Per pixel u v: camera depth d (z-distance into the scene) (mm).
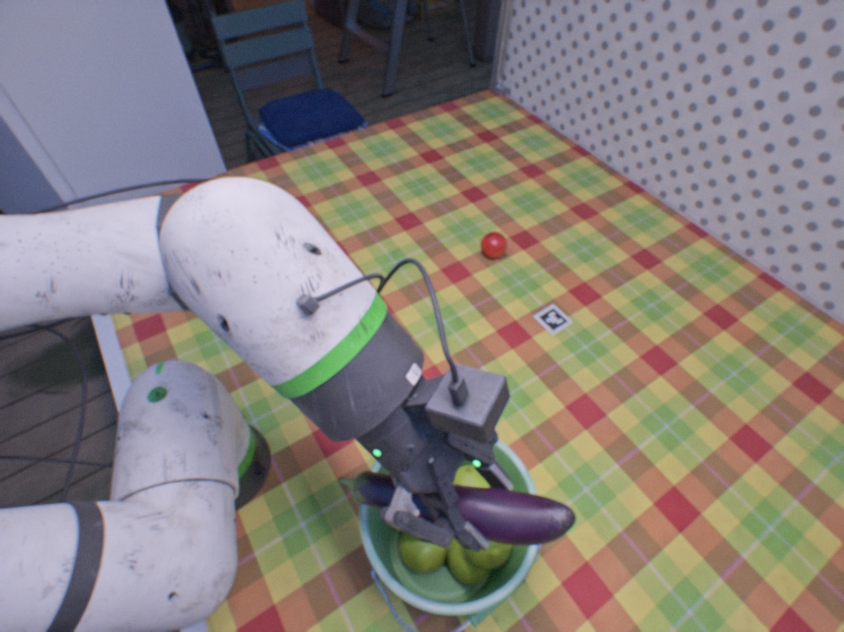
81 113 1252
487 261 1090
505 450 609
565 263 1094
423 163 1323
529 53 1421
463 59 3564
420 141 1392
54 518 417
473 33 3869
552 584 683
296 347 299
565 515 397
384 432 346
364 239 1122
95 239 369
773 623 662
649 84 1145
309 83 3249
